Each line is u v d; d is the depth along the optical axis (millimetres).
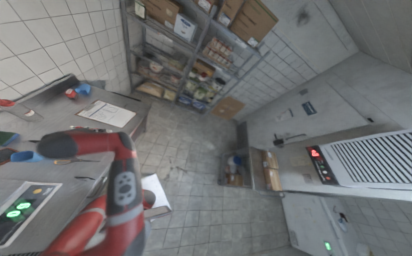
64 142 294
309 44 1427
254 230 1838
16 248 474
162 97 2315
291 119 1733
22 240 489
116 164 345
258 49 1392
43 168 615
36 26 588
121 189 317
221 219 1679
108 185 328
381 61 1213
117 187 321
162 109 2164
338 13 1140
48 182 599
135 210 326
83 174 676
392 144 775
